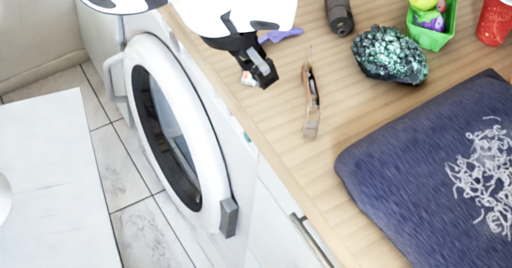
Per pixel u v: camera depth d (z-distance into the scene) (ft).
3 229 2.925
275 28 2.109
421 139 2.480
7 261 2.822
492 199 2.339
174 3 2.031
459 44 3.129
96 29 5.591
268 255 3.702
